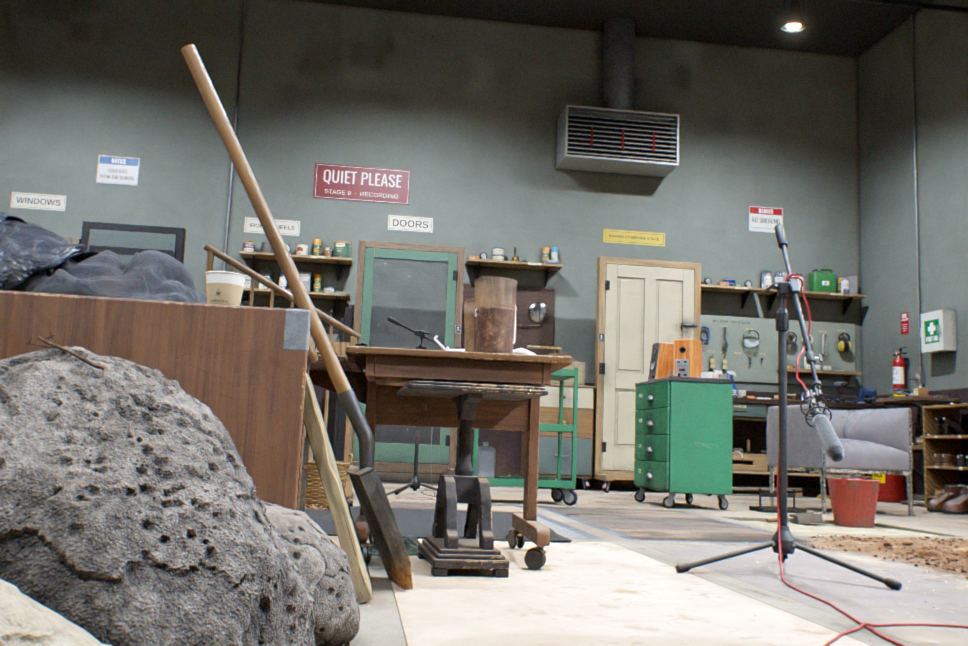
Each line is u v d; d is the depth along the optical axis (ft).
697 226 29.573
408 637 5.527
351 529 6.636
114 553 2.685
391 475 27.178
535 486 9.634
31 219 26.732
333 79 28.530
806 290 29.809
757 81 30.534
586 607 6.826
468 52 29.259
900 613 7.133
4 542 2.701
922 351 25.943
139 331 6.216
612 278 27.205
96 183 27.121
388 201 28.259
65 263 7.002
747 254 29.687
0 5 27.406
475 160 28.828
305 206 27.894
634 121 29.029
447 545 8.235
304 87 28.369
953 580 9.296
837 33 29.466
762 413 27.420
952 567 10.232
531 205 28.891
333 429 27.130
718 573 9.084
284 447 6.247
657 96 29.966
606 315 27.031
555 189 29.070
